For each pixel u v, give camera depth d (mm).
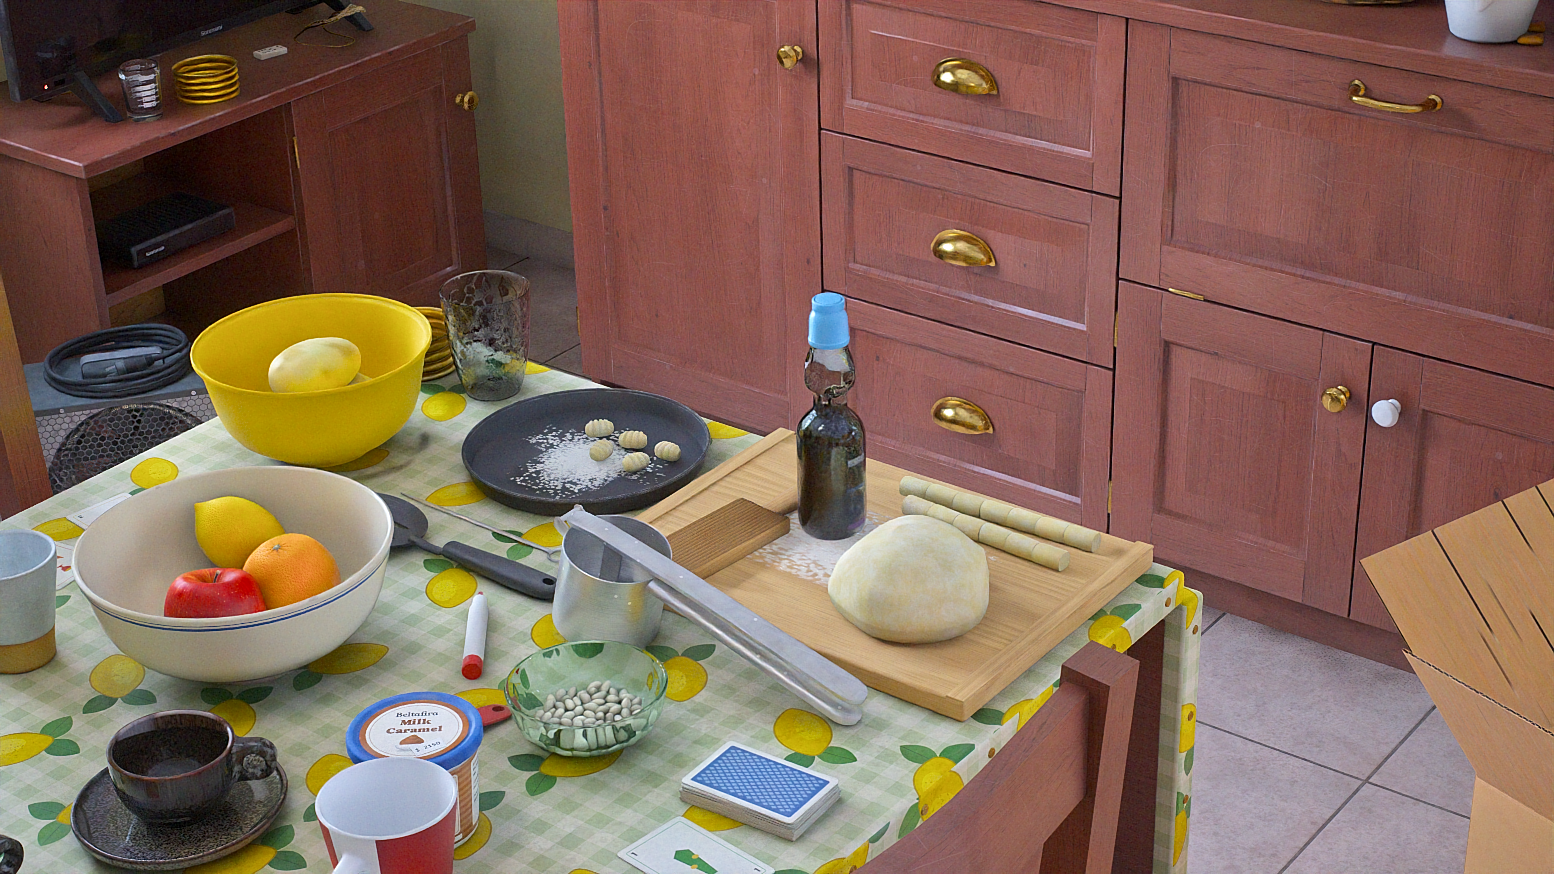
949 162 3363
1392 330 3048
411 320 2278
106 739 1853
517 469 2219
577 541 1958
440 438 2279
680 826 1736
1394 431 3101
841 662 1896
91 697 1905
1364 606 3228
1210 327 3208
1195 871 2919
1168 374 3286
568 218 4525
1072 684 1592
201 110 3698
